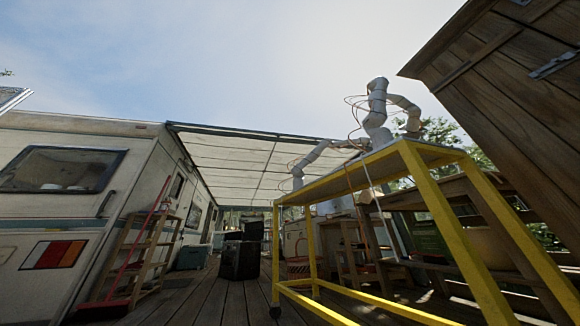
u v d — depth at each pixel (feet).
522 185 2.403
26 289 3.537
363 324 3.219
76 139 5.784
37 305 3.443
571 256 3.066
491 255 2.979
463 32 3.331
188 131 6.898
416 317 2.199
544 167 2.243
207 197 17.037
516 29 2.603
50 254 3.872
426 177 1.588
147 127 6.333
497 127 2.722
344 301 4.367
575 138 2.054
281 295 4.959
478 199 2.827
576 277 2.348
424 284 5.204
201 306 4.327
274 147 8.503
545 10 2.355
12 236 3.956
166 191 7.690
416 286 5.430
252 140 8.066
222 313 4.039
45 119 5.758
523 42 2.552
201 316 3.750
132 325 3.442
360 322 3.296
